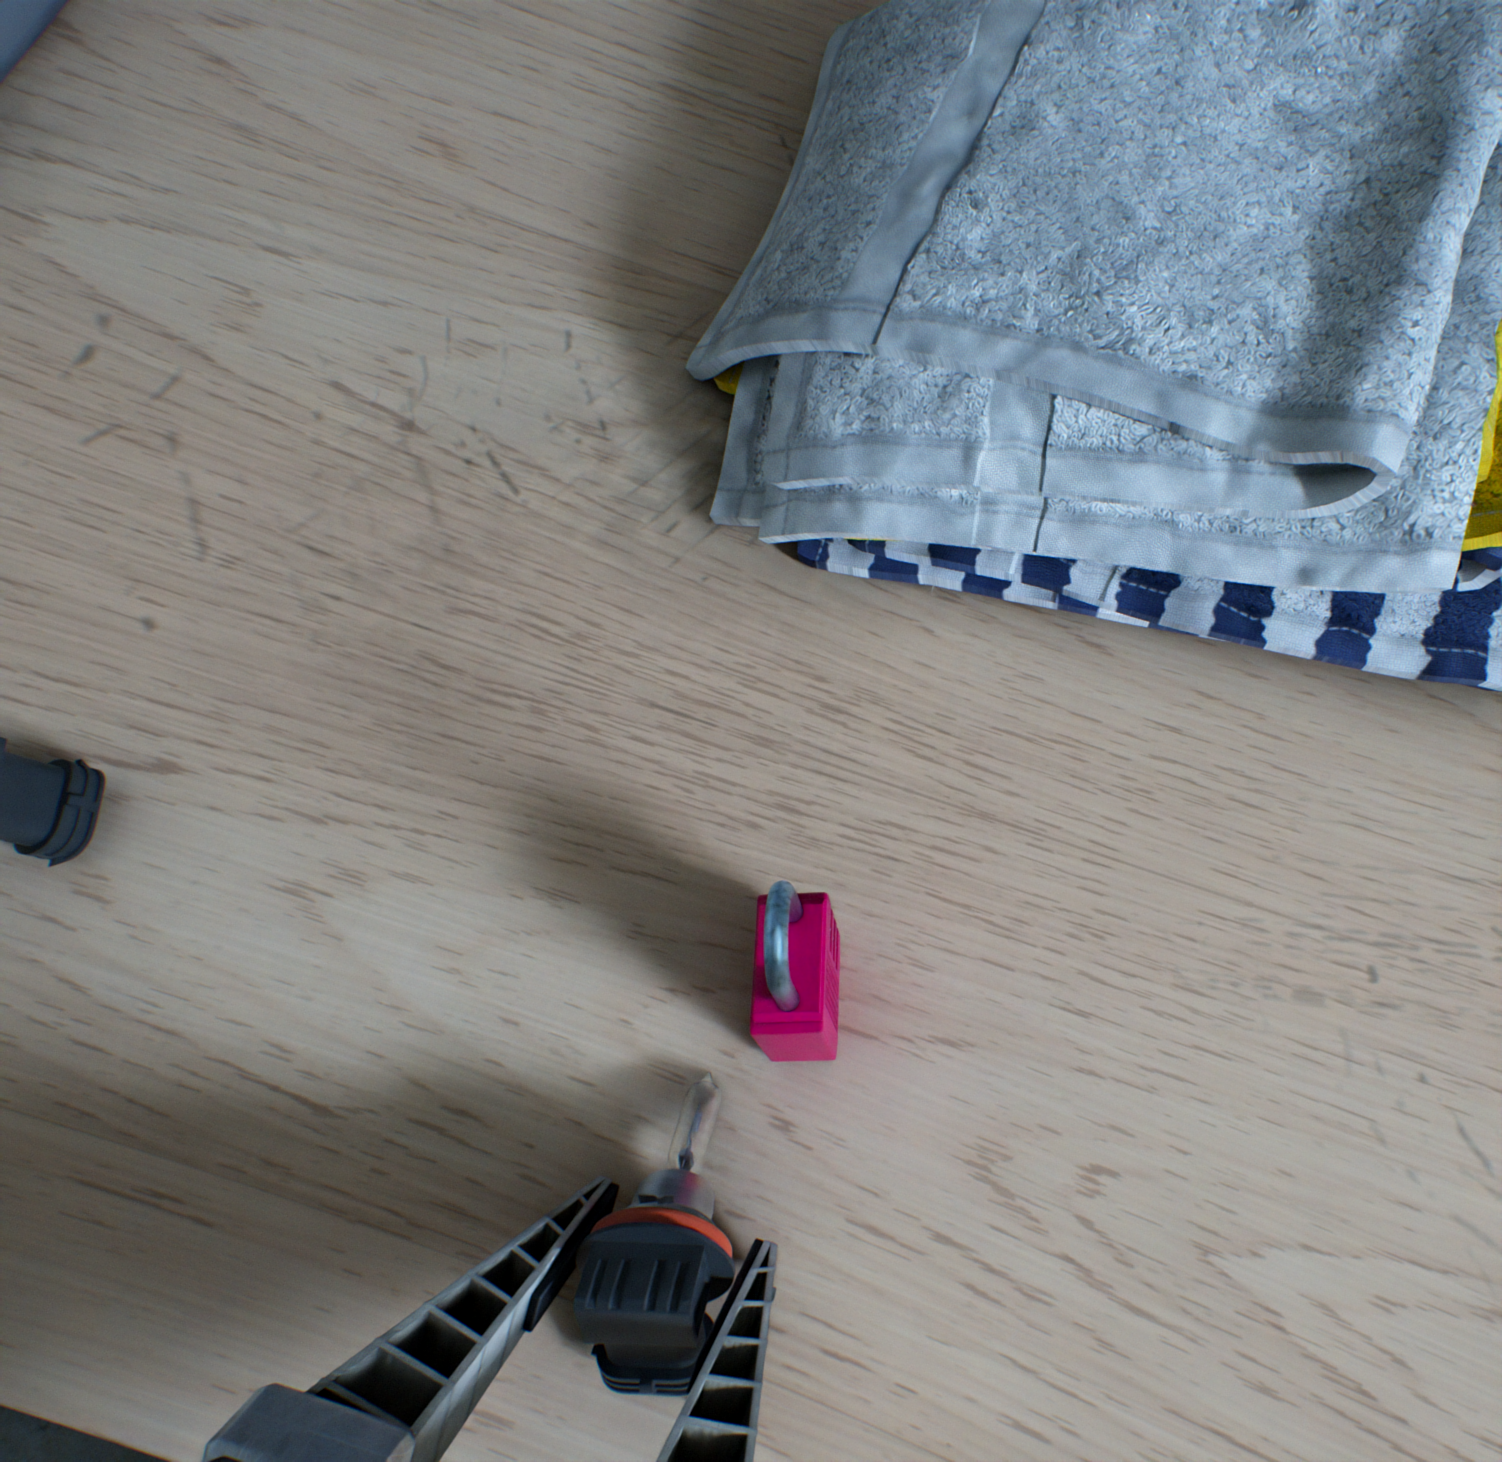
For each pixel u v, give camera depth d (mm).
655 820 303
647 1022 283
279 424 351
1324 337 282
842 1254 262
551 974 287
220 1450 184
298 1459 184
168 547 335
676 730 313
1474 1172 269
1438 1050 279
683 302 369
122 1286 264
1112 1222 264
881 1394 252
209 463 345
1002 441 294
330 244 376
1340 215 297
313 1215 268
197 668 320
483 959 289
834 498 310
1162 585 313
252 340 362
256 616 326
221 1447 184
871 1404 251
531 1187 269
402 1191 269
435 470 345
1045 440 291
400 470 345
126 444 347
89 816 296
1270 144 308
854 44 365
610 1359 244
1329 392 275
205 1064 281
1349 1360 254
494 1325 216
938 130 327
